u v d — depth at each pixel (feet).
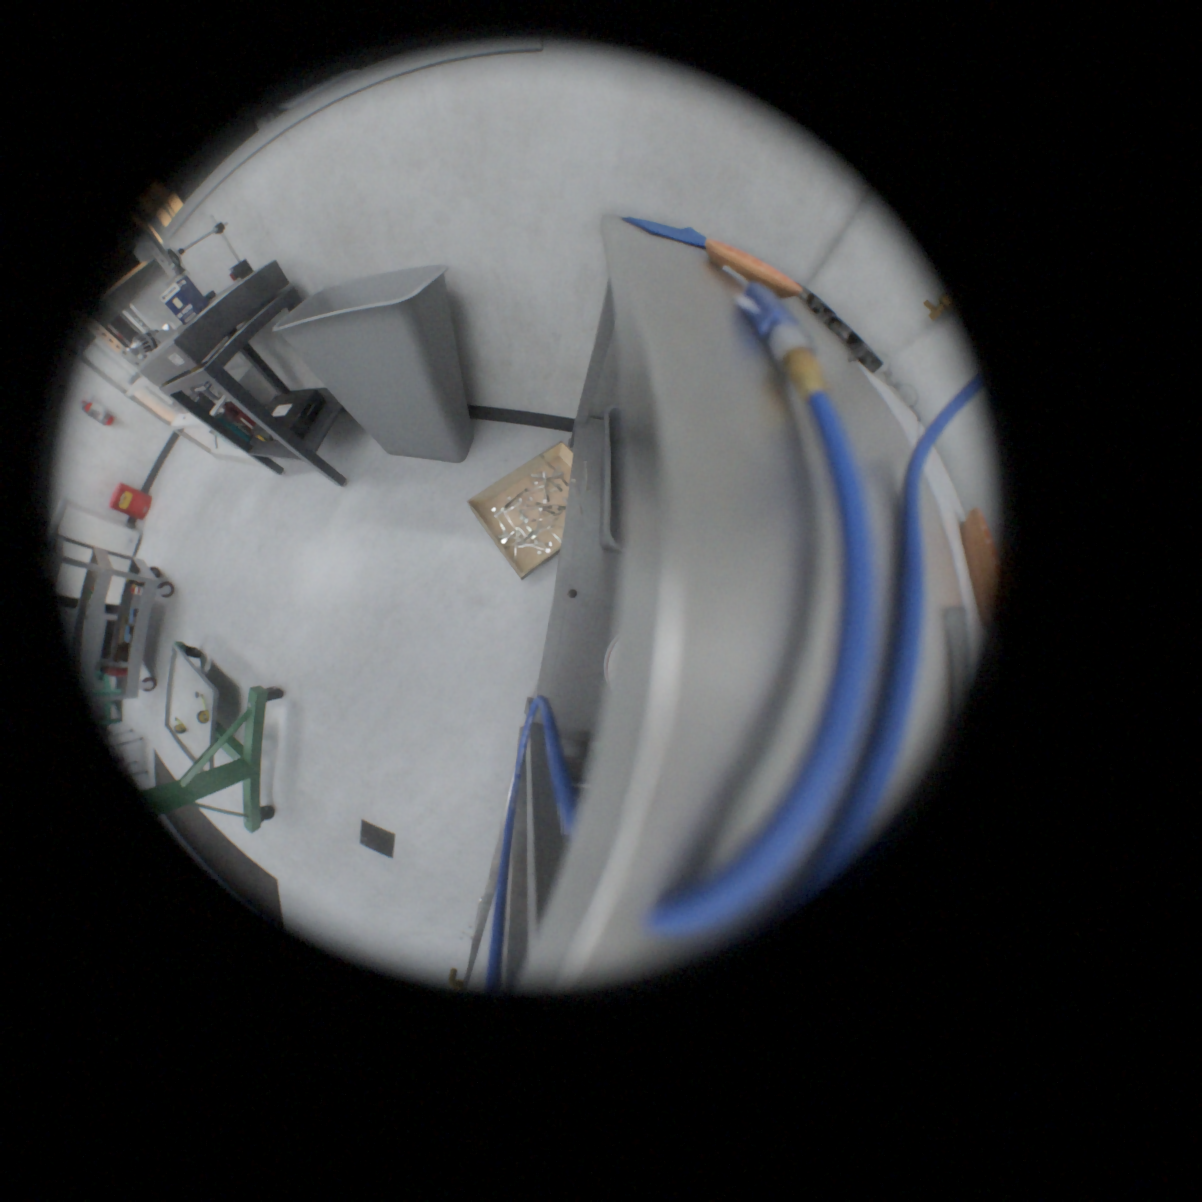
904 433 0.332
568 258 1.589
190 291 0.771
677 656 0.167
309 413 2.831
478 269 1.783
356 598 2.918
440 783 2.063
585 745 2.286
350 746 2.152
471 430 3.638
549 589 3.013
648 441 0.288
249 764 1.425
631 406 0.375
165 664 2.021
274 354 2.736
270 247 1.213
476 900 1.271
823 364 0.392
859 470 0.248
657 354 0.309
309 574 3.010
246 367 2.800
